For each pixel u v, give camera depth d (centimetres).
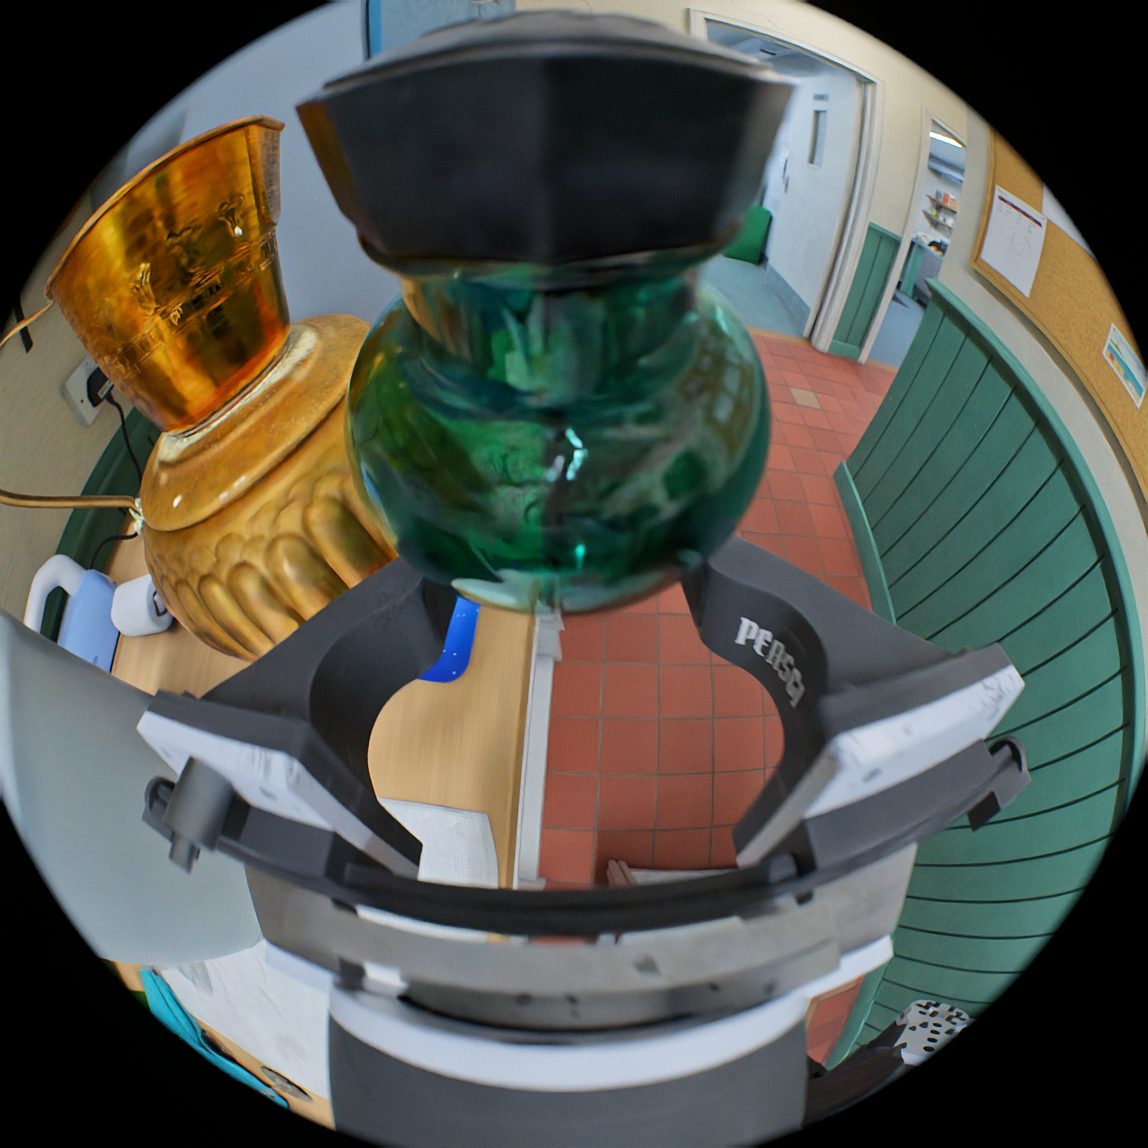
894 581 108.4
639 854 88.6
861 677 5.2
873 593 118.9
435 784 20.9
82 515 23.7
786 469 149.8
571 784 99.0
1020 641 49.3
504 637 25.3
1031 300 25.8
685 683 111.4
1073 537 32.0
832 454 154.9
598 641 118.6
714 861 85.8
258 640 15.3
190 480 12.1
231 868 12.3
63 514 20.2
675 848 88.8
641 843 90.2
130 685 12.4
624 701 109.8
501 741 22.2
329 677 6.9
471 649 24.8
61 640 16.0
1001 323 41.7
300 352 14.8
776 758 98.7
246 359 12.0
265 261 10.2
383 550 17.4
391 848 5.5
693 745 102.7
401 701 23.3
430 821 19.7
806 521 137.4
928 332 74.4
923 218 228.8
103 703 8.8
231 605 13.6
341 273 28.2
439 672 24.0
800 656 6.8
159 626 22.4
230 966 10.4
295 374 14.2
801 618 6.8
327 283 28.9
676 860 87.0
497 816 20.0
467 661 24.3
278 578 14.1
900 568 105.2
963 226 36.8
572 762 102.0
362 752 7.4
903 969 37.9
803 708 6.4
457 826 19.6
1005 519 56.8
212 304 8.7
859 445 127.8
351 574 16.3
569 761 102.1
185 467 12.2
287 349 15.0
